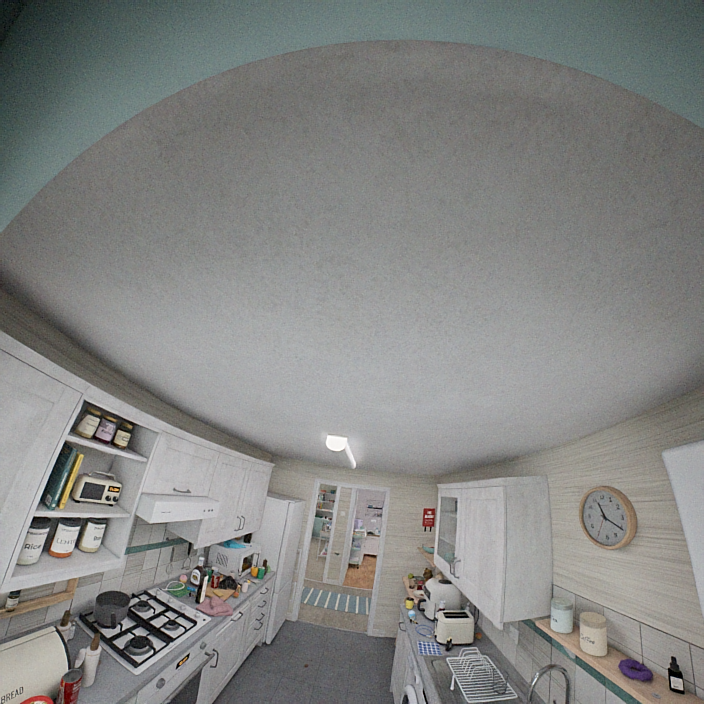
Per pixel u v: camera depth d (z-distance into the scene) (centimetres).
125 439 77.7
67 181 13.5
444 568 131.8
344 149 14.2
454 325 30.6
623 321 21.4
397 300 28.5
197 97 10.0
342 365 45.2
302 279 27.5
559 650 40.2
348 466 176.4
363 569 391.0
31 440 34.9
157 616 63.7
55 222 18.0
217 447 140.6
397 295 27.7
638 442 46.3
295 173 16.3
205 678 57.0
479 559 93.1
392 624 174.1
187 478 110.2
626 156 8.1
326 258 24.4
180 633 60.2
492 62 7.0
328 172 16.1
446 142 12.5
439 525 170.2
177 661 47.1
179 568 114.2
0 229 6.6
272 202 18.9
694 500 17.3
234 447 212.9
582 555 54.1
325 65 8.8
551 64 5.9
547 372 36.5
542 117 8.7
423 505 258.4
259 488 205.8
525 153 11.3
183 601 86.0
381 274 25.3
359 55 8.2
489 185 14.4
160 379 80.3
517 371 37.9
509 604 61.0
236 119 12.0
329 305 31.1
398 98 10.4
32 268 26.4
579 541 58.4
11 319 38.3
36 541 30.6
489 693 42.2
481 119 10.3
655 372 28.5
